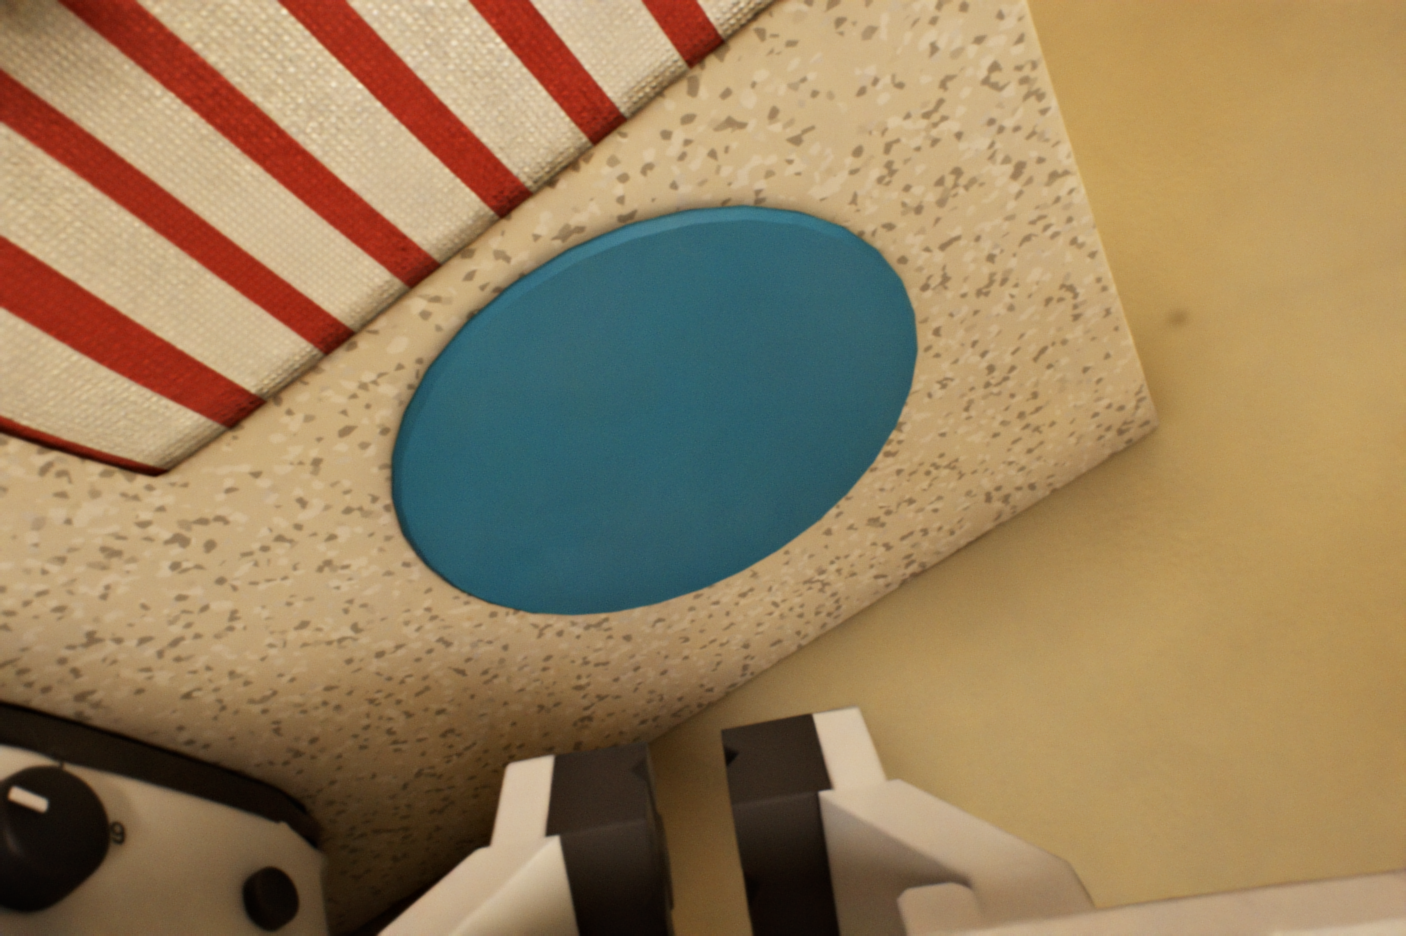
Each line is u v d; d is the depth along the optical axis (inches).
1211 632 12.24
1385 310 13.03
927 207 9.73
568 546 10.90
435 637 11.42
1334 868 10.90
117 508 8.96
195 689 10.71
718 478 10.97
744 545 11.87
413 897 14.94
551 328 8.98
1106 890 11.58
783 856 4.49
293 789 12.35
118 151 6.98
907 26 8.43
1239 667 11.98
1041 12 17.19
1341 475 12.42
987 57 8.87
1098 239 10.79
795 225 9.13
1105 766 12.09
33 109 6.67
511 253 8.58
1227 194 14.51
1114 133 15.65
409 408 9.12
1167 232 14.62
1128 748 12.07
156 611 9.85
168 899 9.79
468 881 4.20
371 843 13.66
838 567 13.10
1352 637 11.68
